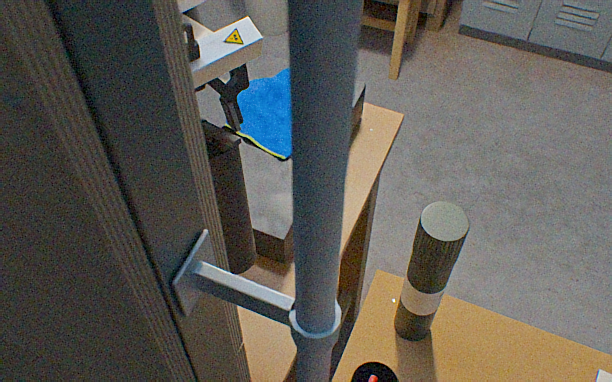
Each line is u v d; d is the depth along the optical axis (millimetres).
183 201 302
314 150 198
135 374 407
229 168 664
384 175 2241
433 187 2204
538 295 1939
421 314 951
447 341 1031
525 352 1017
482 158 2281
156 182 269
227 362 470
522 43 2615
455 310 1065
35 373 577
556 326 1875
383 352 1022
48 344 452
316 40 162
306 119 188
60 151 207
